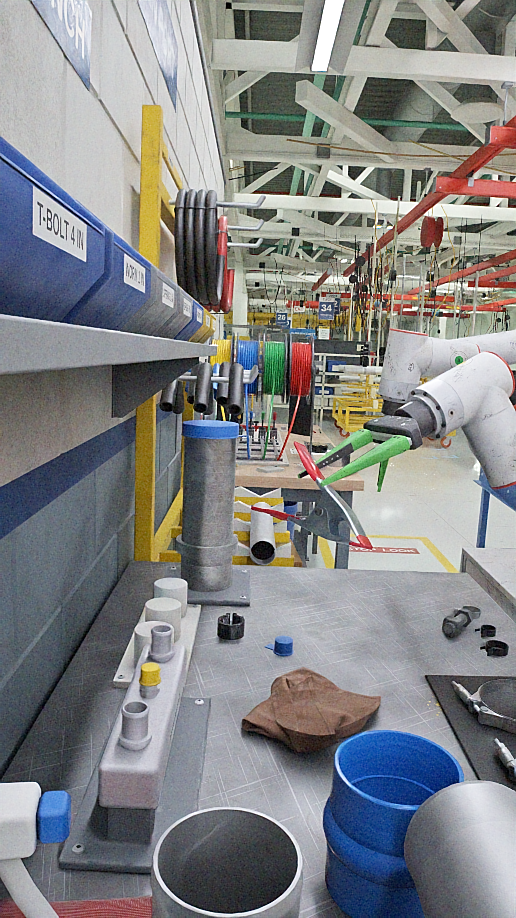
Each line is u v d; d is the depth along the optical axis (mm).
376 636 1106
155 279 524
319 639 1086
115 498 1358
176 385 1507
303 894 559
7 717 767
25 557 816
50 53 812
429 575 1432
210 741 785
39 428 852
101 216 1129
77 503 1058
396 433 869
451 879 401
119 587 1282
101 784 582
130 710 623
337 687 925
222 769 732
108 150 1153
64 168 904
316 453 3132
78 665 959
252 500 2320
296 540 4194
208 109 3120
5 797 282
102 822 624
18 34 702
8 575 759
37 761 728
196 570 1249
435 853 429
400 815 504
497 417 908
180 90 2073
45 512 892
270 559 1585
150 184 1364
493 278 18158
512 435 910
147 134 1348
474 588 1359
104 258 362
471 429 929
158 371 1285
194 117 2523
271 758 757
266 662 997
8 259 230
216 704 870
